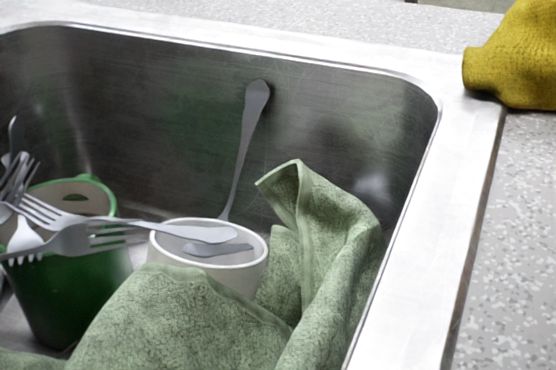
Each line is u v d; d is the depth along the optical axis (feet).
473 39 1.575
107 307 1.194
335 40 1.543
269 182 1.450
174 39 1.578
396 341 0.817
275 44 1.538
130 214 1.886
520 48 1.305
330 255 1.403
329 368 1.222
